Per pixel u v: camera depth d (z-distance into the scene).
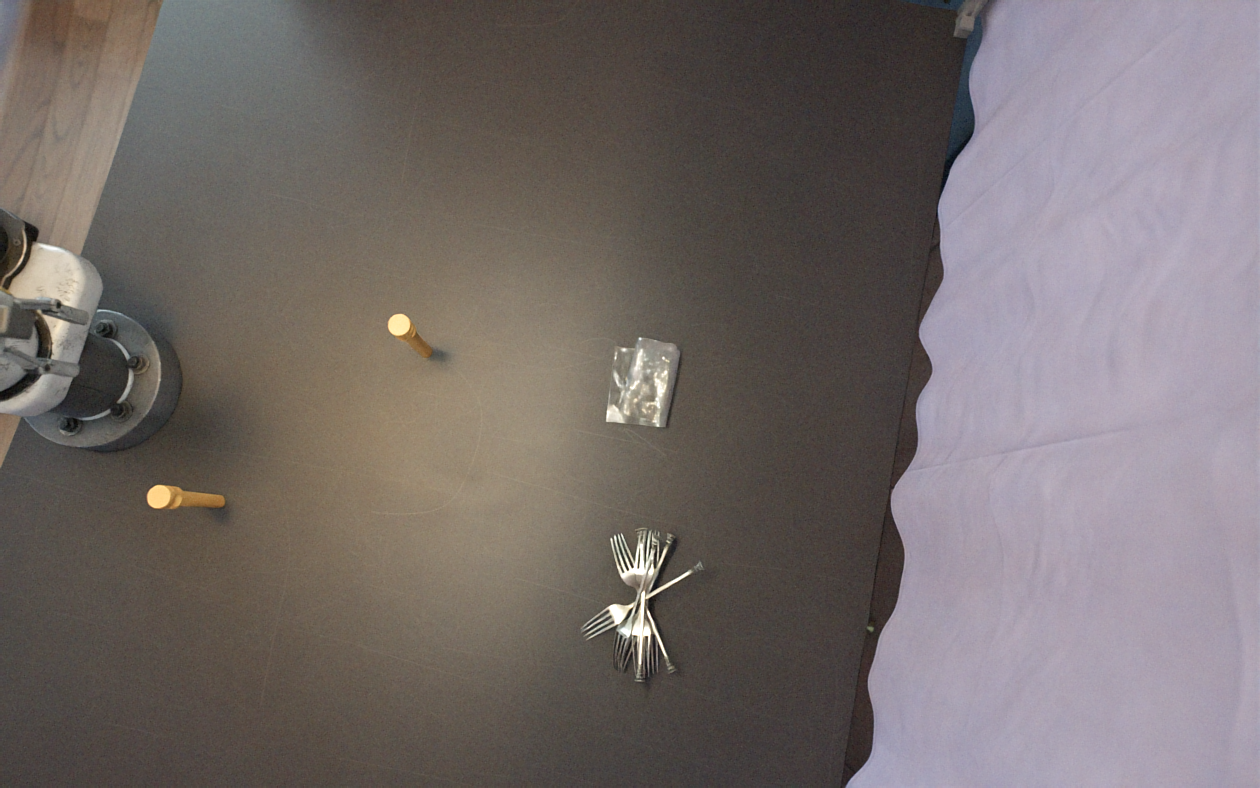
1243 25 0.561
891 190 0.996
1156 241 0.566
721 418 0.951
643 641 0.876
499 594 0.921
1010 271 0.749
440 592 0.922
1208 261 0.508
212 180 1.010
